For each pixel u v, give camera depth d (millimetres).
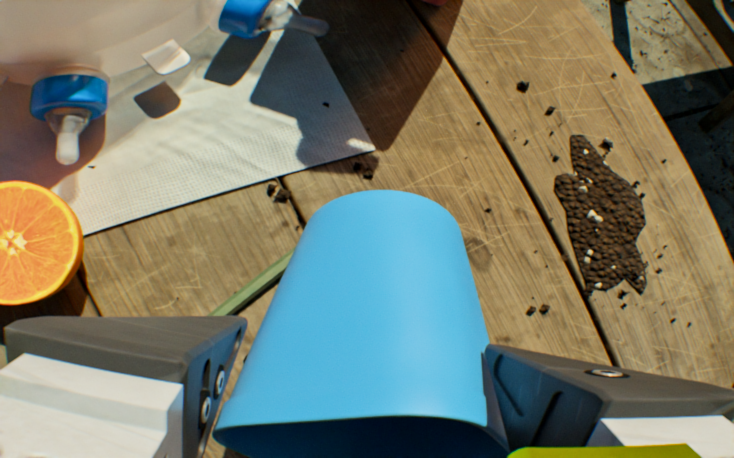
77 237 225
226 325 104
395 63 293
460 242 173
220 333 92
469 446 145
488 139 296
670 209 311
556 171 301
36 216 223
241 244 270
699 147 1253
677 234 310
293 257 164
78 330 69
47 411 55
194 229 267
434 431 154
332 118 282
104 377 62
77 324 73
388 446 155
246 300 261
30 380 56
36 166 254
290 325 132
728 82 1304
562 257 295
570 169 303
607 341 296
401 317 124
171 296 262
